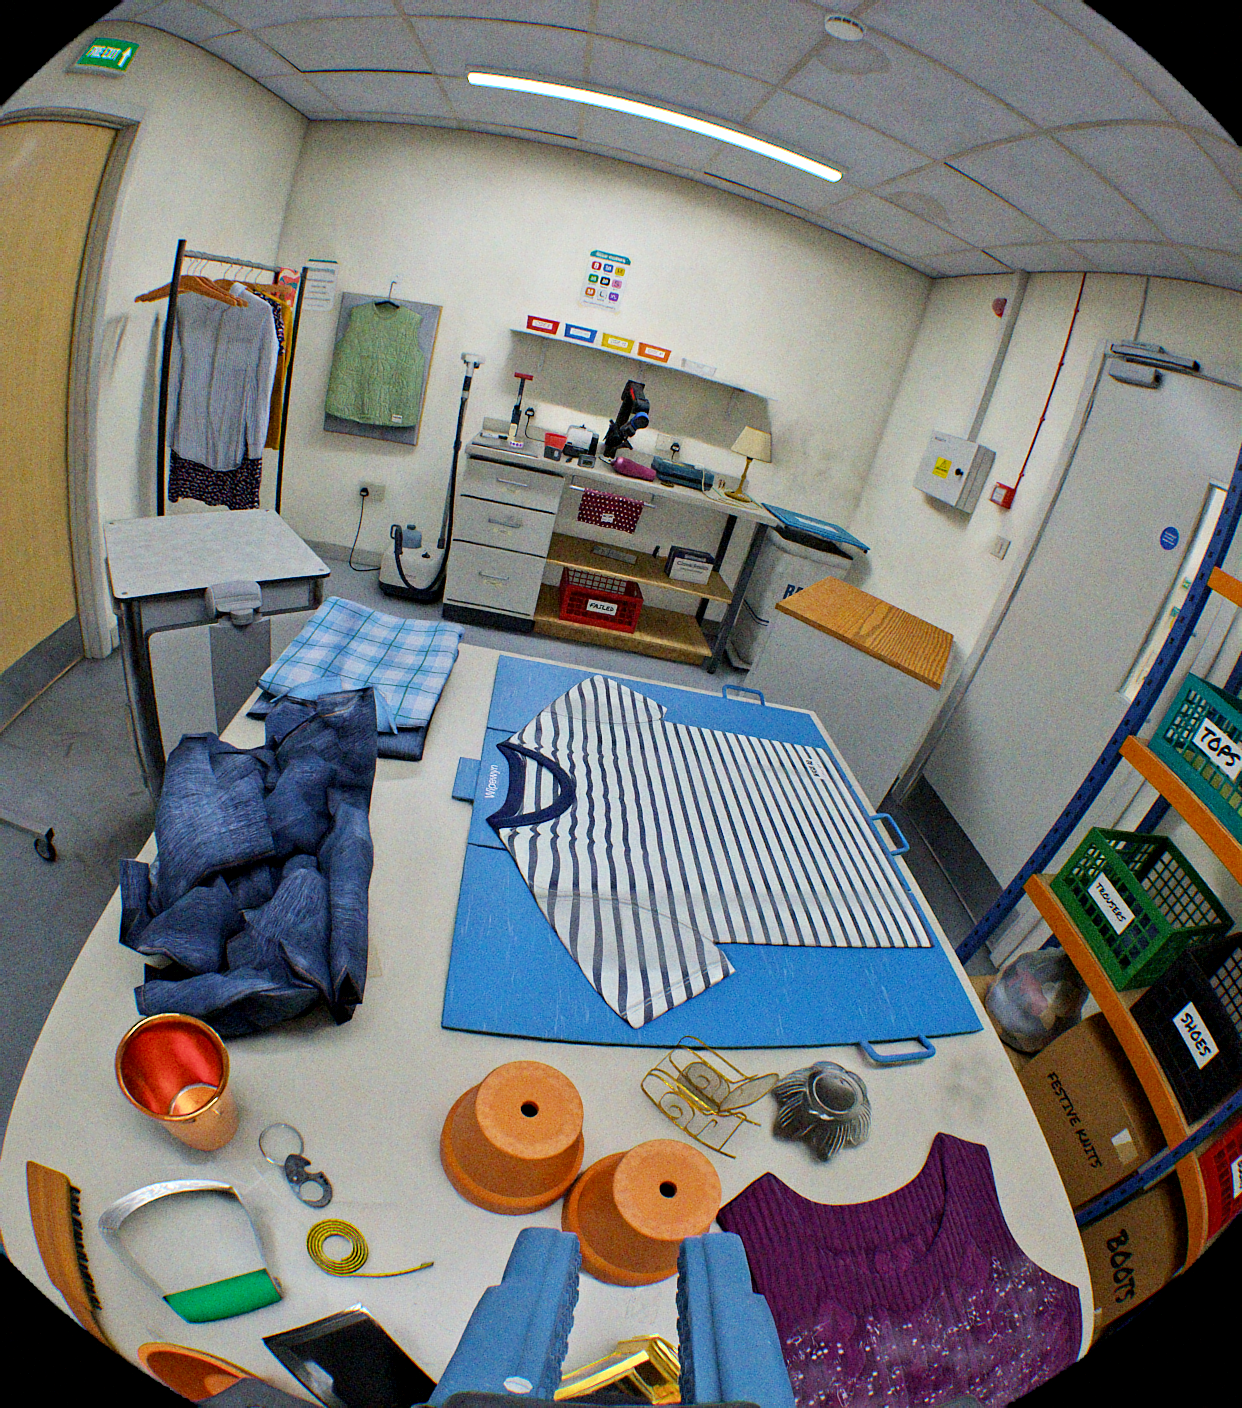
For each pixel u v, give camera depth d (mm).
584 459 2727
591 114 1940
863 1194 406
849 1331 275
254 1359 180
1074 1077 1026
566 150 2434
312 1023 449
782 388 3106
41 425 1438
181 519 1247
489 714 909
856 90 1201
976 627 2323
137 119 1060
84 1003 374
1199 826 894
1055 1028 1242
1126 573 1593
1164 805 1293
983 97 933
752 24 1006
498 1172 333
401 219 2550
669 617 3599
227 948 435
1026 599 2057
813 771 986
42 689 1752
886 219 2208
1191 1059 728
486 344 2918
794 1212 377
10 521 1413
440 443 3158
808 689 2075
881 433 3242
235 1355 175
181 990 370
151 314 1762
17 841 1249
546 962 564
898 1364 234
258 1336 203
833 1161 435
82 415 1582
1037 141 1007
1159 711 1412
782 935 658
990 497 2314
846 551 3505
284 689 773
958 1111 489
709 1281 68
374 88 1800
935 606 2617
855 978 624
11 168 665
